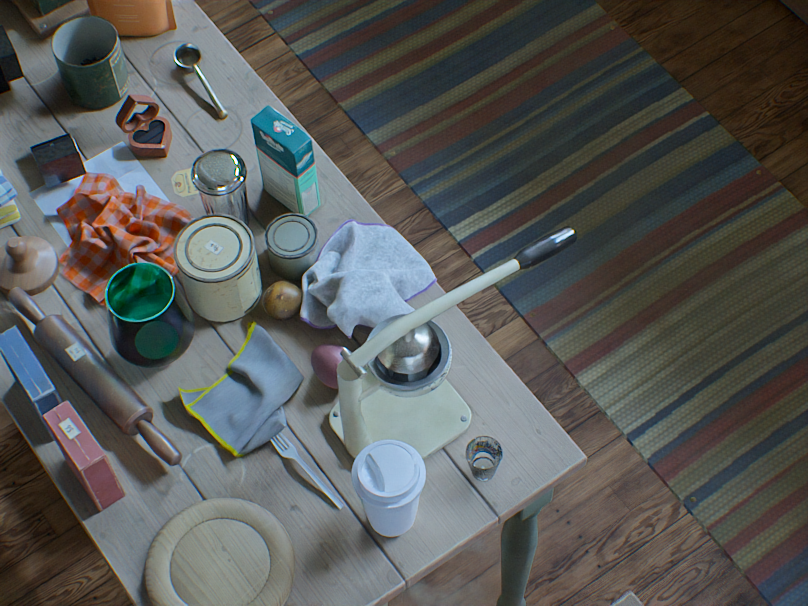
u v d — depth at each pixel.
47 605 2.785
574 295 3.089
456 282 3.116
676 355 3.013
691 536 2.824
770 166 3.246
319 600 1.968
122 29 2.436
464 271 3.129
